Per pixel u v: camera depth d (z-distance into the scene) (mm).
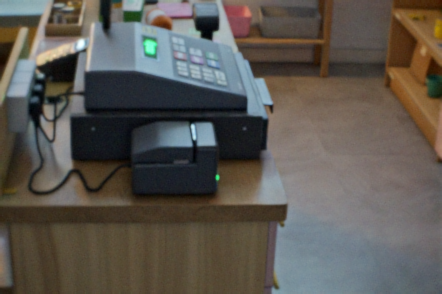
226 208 1768
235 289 1874
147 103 1901
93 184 1815
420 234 3544
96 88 1874
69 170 1853
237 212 1774
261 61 5322
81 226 1775
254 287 1877
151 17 2696
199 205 1759
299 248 3414
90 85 1870
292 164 4080
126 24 2159
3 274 1926
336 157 4168
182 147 1735
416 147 4311
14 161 1893
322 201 3768
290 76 5125
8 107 1831
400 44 4947
